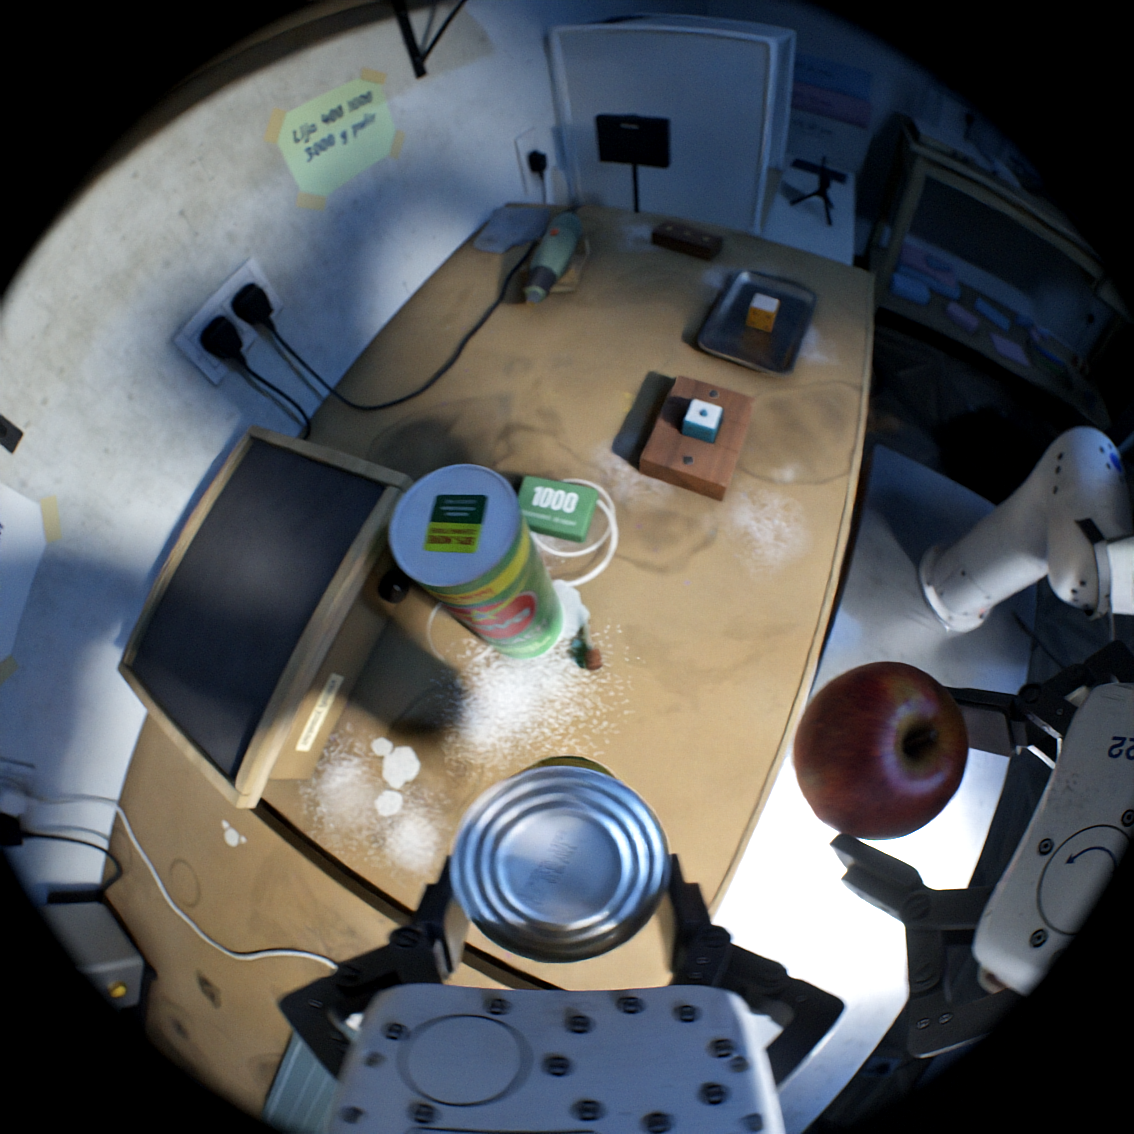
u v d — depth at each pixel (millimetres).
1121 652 90
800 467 411
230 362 385
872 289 496
